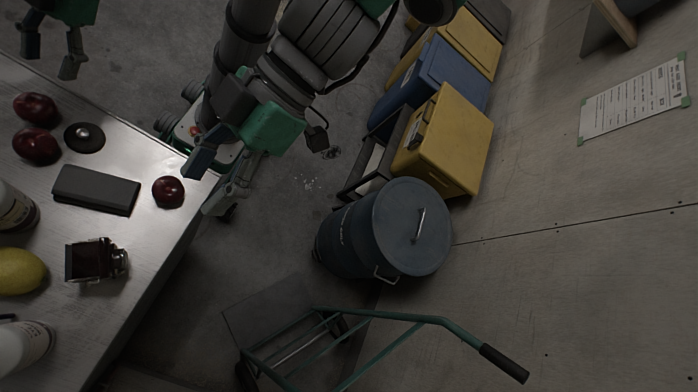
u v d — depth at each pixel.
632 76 1.140
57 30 1.442
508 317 1.056
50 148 0.594
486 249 1.293
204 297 1.485
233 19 0.788
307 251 1.770
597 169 1.065
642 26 1.219
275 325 1.600
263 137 0.317
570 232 1.029
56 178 0.619
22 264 0.524
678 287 0.738
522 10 2.131
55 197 0.601
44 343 0.517
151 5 1.662
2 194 0.466
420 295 1.487
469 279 1.285
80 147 0.641
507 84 1.808
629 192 0.940
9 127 0.603
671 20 1.125
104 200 0.618
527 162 1.354
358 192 1.897
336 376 1.695
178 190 0.675
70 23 0.481
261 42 0.823
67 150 0.637
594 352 0.808
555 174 1.199
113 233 0.643
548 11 1.848
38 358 0.518
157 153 0.712
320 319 1.721
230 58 0.884
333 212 1.768
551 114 1.384
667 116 0.962
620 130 1.069
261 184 1.730
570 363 0.839
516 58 1.873
